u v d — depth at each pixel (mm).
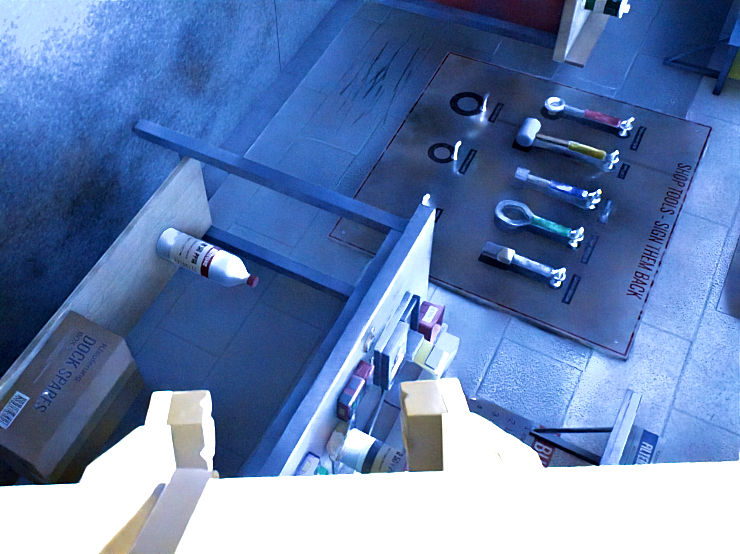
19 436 2051
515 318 2525
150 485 185
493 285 2580
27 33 2061
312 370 1990
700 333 2426
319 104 3193
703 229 2645
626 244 2616
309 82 3274
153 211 2443
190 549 166
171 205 2521
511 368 2426
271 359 2534
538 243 2657
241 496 177
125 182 2657
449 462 212
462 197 2806
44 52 2136
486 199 2789
